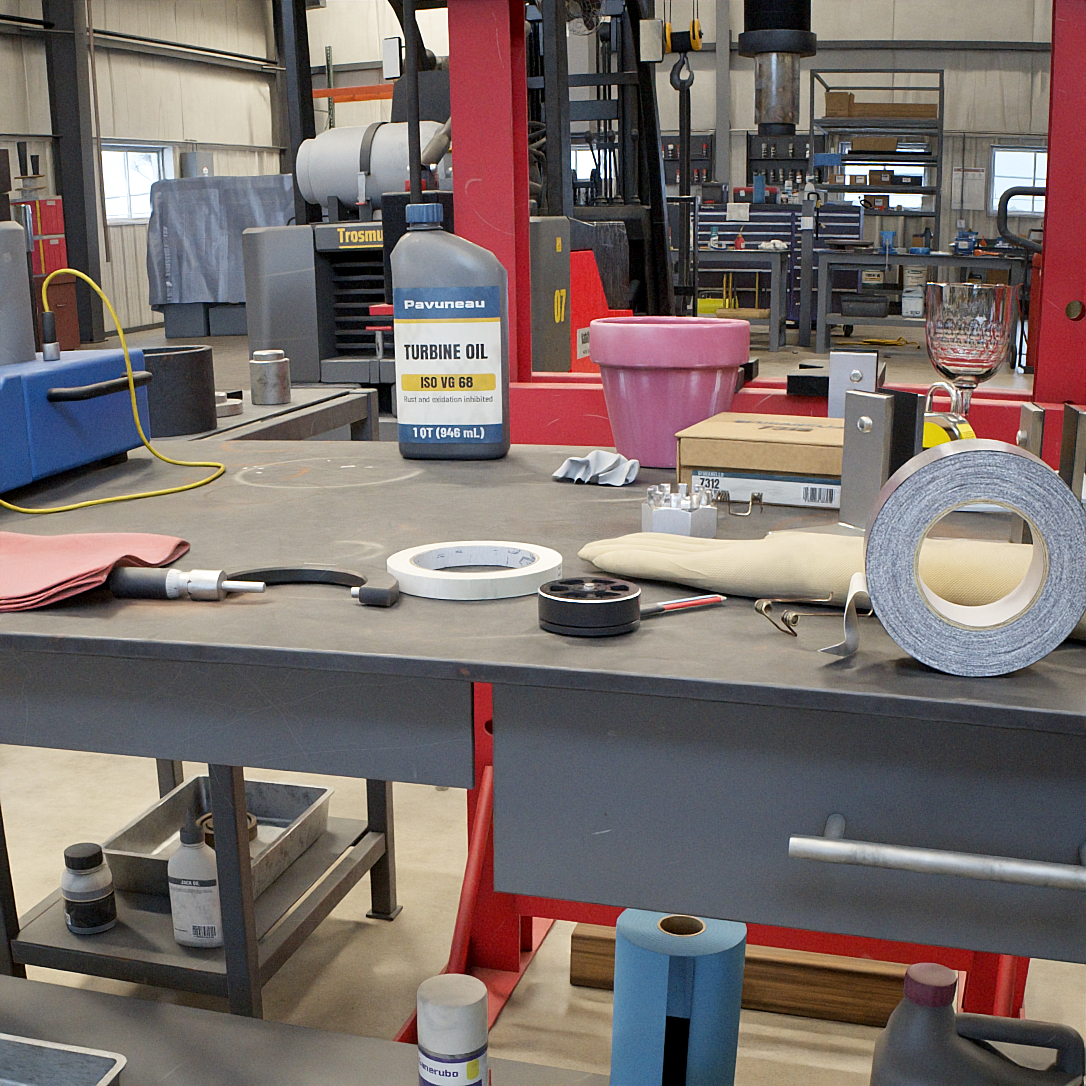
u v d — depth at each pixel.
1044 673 0.695
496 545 0.933
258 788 2.440
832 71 15.696
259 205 15.225
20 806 3.016
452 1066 1.339
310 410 1.955
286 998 2.234
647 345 1.205
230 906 1.923
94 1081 1.615
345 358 5.289
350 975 2.292
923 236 16.765
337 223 5.160
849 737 0.723
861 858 0.700
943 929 0.743
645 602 0.839
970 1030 1.222
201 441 1.546
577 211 6.455
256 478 1.299
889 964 2.058
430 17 19.647
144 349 1.811
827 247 13.334
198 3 18.182
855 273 13.336
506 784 0.804
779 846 0.760
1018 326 15.671
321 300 5.216
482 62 1.742
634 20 5.763
